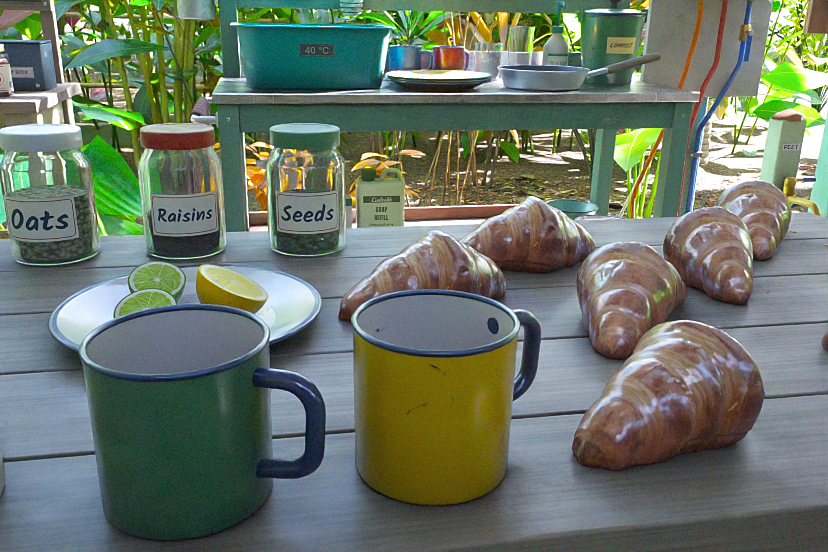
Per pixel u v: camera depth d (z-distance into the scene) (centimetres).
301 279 64.5
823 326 61.2
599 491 39.5
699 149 239.5
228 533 35.8
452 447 36.8
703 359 42.2
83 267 71.7
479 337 42.6
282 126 76.2
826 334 56.5
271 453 38.3
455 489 37.6
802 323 62.0
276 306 62.0
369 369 37.0
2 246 77.3
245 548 34.8
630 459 41.2
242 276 61.2
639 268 57.3
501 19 509.9
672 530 37.4
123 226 334.9
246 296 57.1
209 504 35.0
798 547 39.3
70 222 71.2
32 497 38.2
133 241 79.7
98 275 69.5
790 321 62.1
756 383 42.2
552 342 57.2
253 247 78.5
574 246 73.0
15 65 173.5
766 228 77.8
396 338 43.1
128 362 39.1
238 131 165.8
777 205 79.8
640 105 181.8
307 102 165.4
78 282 67.7
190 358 40.9
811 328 60.7
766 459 42.7
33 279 68.2
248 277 66.3
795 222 92.0
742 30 220.5
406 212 221.9
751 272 66.5
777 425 46.2
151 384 32.4
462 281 58.8
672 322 44.5
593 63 198.8
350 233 84.1
